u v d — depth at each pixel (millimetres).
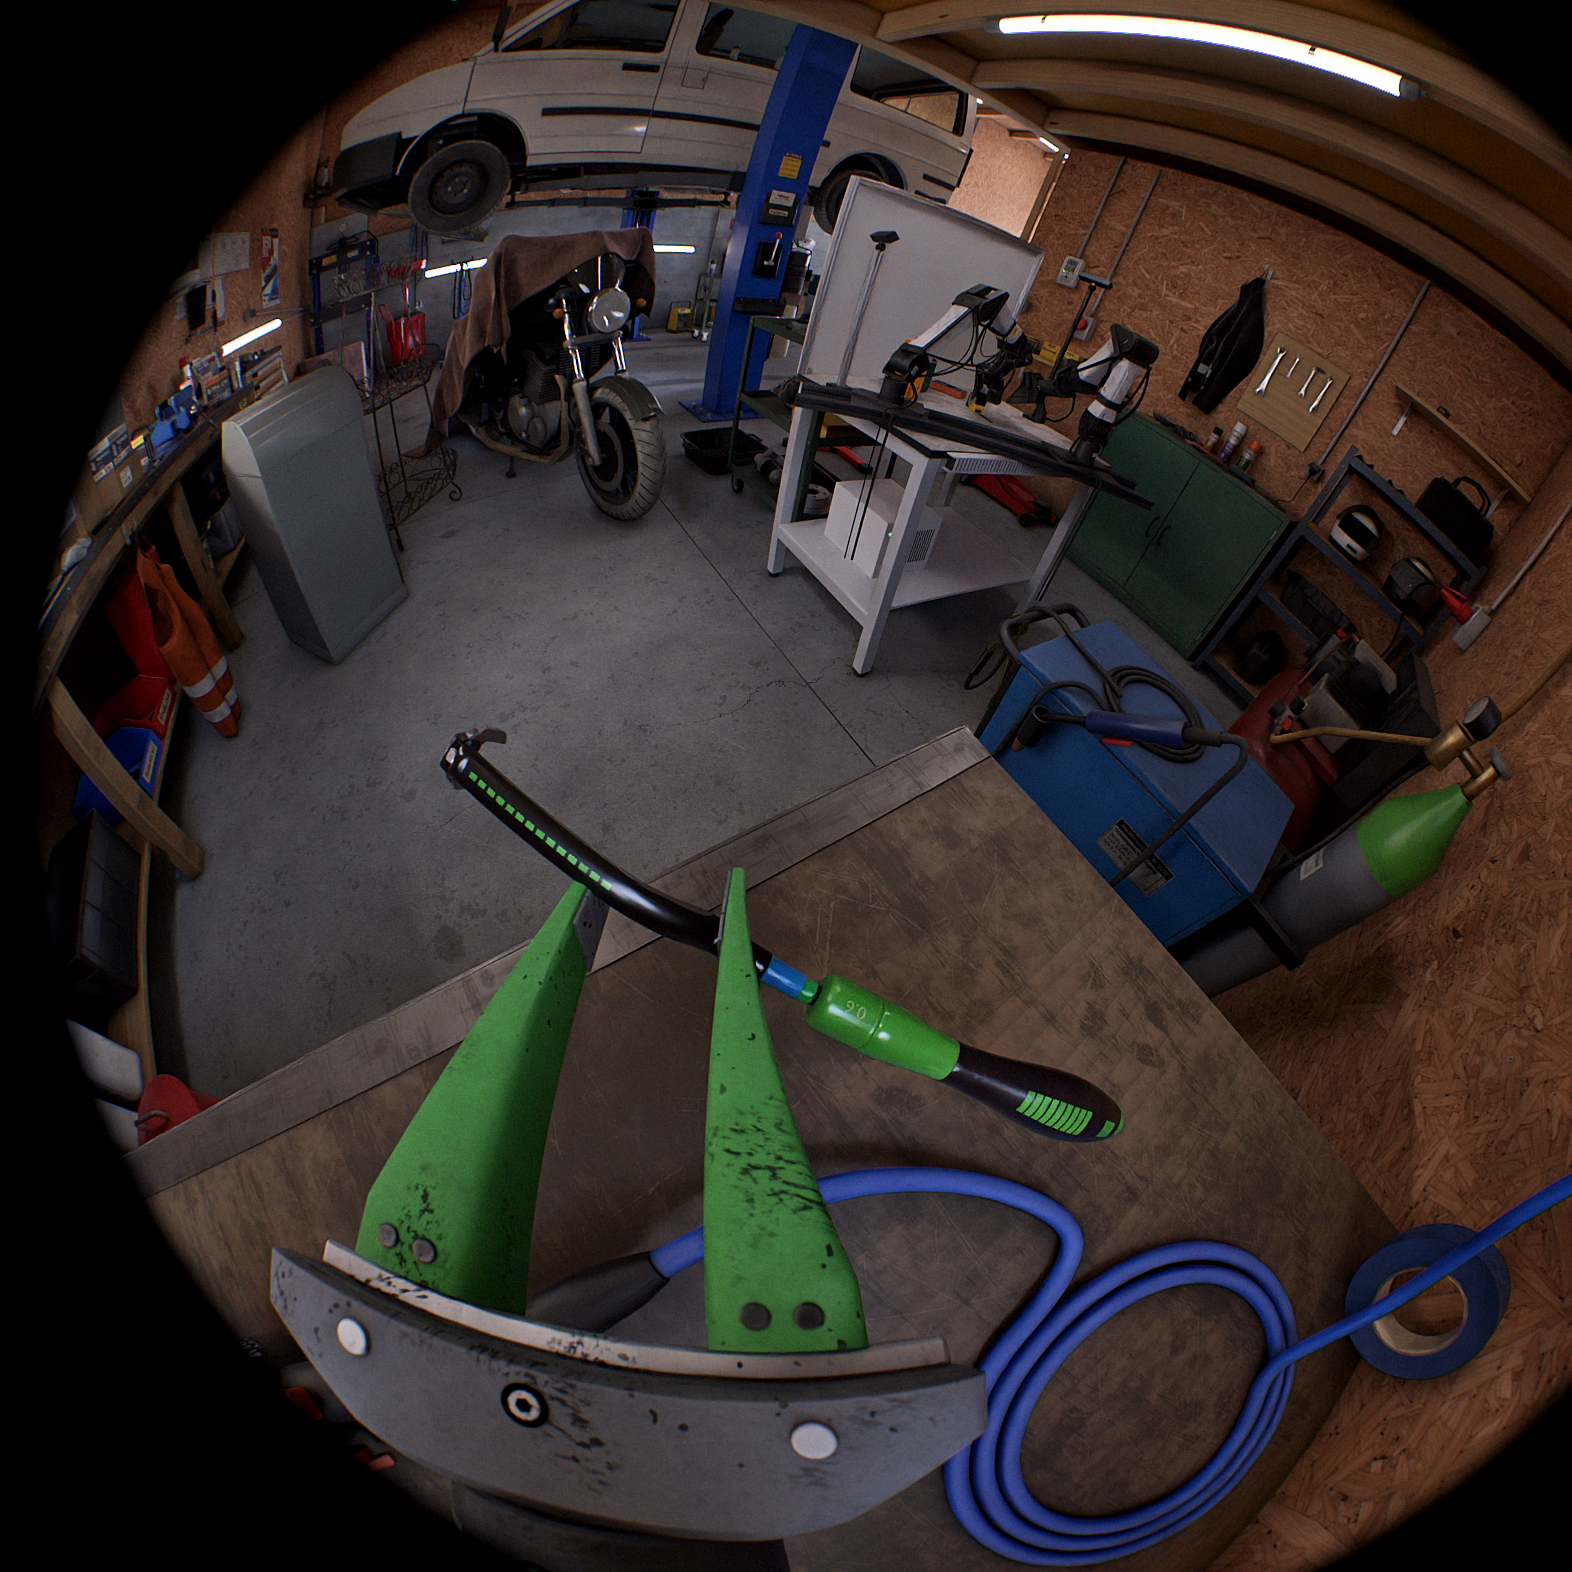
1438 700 1144
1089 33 570
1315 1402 109
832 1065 226
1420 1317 121
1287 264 1393
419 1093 140
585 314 1168
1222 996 1070
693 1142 183
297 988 553
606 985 212
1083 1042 268
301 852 713
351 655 1063
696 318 4697
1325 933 667
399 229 1426
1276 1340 145
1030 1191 198
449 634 1258
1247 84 529
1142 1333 159
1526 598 829
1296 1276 183
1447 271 764
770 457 2068
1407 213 702
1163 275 1864
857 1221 181
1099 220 1877
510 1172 57
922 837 321
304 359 1471
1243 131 864
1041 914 313
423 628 1231
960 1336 151
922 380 1331
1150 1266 179
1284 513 1883
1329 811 1455
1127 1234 199
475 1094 60
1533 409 876
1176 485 2121
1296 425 1828
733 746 1372
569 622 1447
